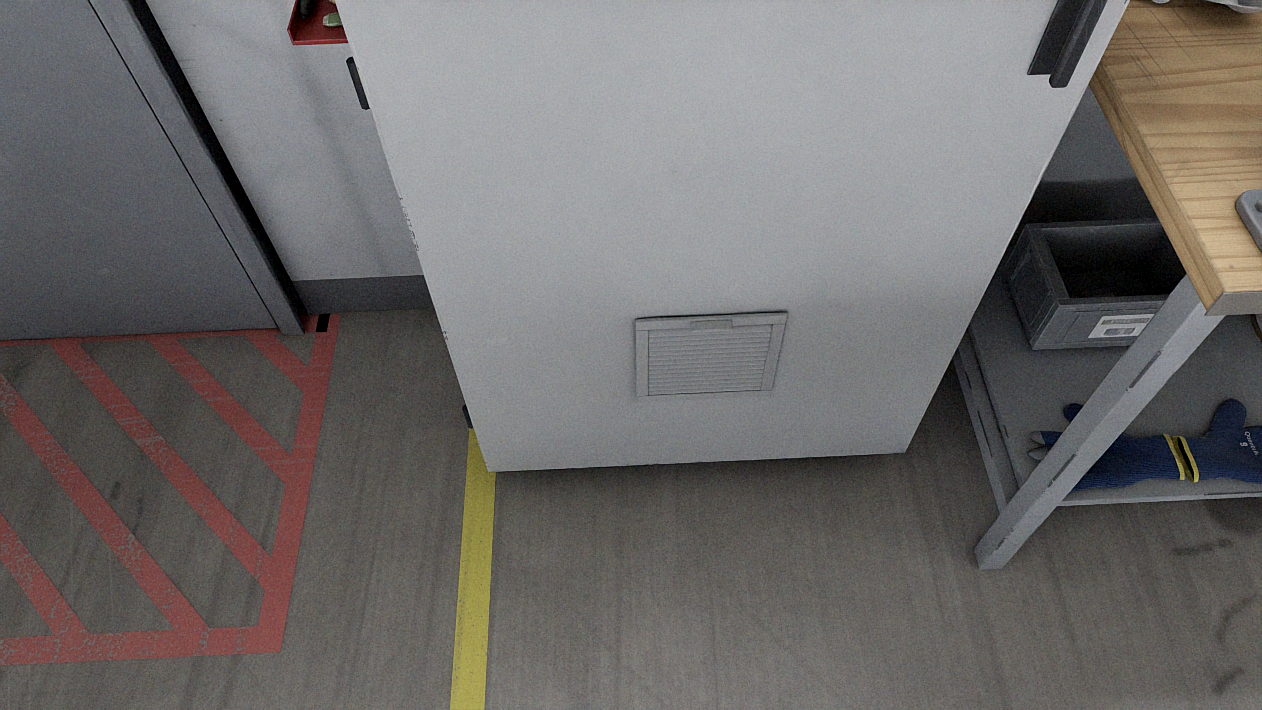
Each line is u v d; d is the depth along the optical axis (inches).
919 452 71.22
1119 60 43.50
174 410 74.85
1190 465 61.32
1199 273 36.89
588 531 67.92
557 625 63.85
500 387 56.90
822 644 62.71
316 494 70.14
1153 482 60.72
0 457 72.60
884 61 37.39
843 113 39.60
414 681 61.81
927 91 38.78
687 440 63.67
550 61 36.70
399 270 76.02
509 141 40.13
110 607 65.25
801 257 47.60
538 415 59.95
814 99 38.89
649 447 64.29
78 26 53.73
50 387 76.43
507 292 49.01
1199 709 59.76
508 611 64.50
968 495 69.00
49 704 61.41
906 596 64.56
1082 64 37.94
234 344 78.65
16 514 69.67
